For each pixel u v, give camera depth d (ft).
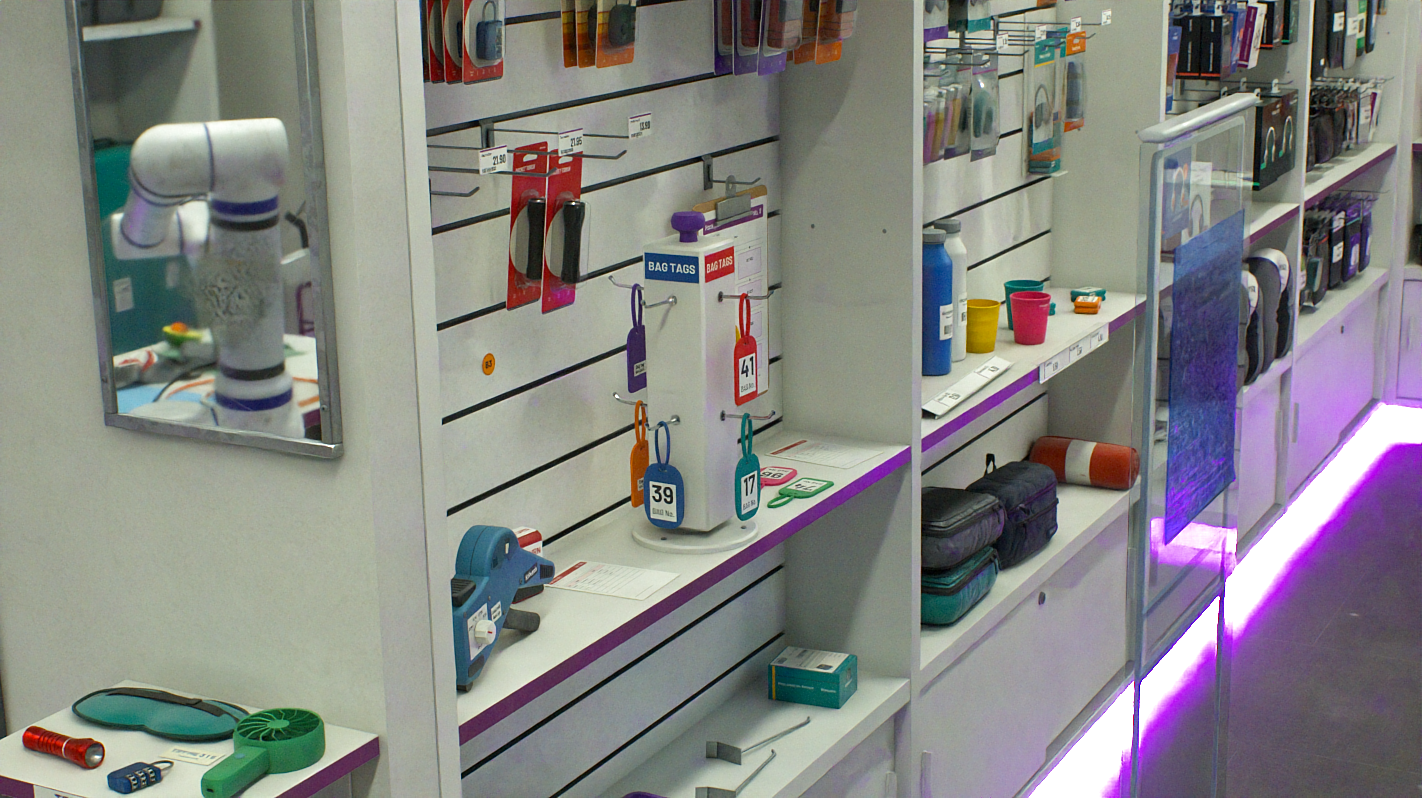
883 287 10.500
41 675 7.681
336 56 6.387
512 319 8.628
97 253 6.982
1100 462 14.041
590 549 9.121
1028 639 12.603
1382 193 21.089
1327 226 19.283
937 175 12.448
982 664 11.941
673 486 8.963
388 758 6.947
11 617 7.687
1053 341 12.798
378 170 6.577
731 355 9.108
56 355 7.263
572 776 9.431
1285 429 18.015
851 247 10.534
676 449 9.068
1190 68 15.260
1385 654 15.787
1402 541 18.333
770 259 10.634
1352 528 18.710
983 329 12.475
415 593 6.984
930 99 10.976
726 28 9.387
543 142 8.319
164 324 6.929
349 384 6.659
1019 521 12.511
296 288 6.620
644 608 8.388
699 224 8.899
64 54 6.923
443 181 8.109
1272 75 17.382
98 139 6.881
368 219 6.558
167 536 7.205
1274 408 17.836
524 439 8.799
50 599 7.563
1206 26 15.129
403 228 6.721
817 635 11.156
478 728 7.401
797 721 10.432
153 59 6.688
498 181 8.437
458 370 8.327
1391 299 21.396
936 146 10.987
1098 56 13.877
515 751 8.988
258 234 6.645
